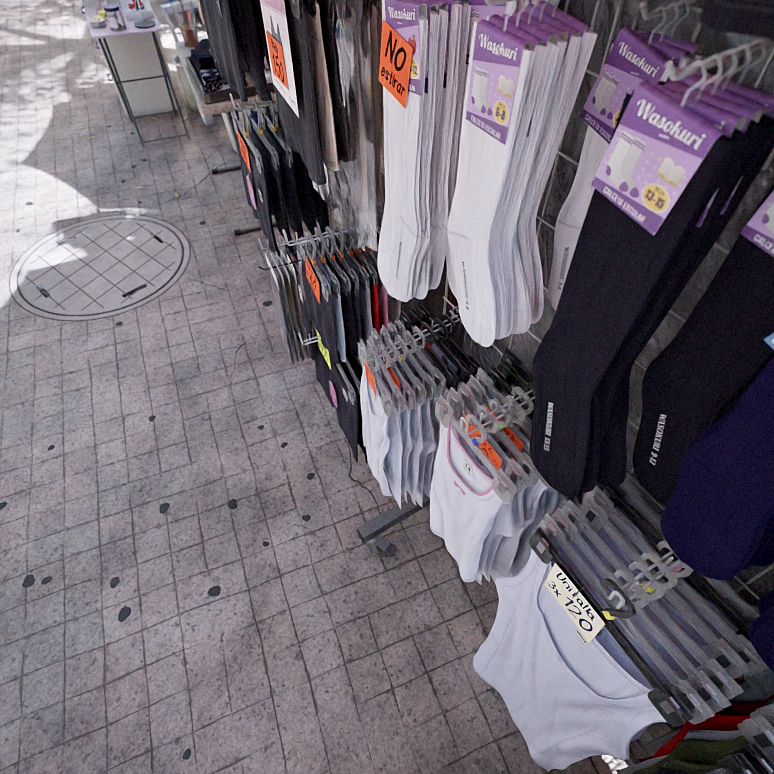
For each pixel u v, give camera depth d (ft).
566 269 2.321
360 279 4.074
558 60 1.665
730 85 1.388
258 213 5.092
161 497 6.233
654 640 2.452
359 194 3.452
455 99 2.251
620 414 2.178
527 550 3.592
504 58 1.650
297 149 3.511
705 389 1.859
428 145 2.373
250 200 5.309
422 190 2.529
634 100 1.390
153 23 9.993
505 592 3.103
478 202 2.042
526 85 1.653
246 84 7.813
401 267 2.943
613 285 1.700
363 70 3.062
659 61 1.647
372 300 4.208
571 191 2.133
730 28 1.104
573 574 2.405
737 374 1.737
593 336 1.871
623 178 1.508
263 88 3.936
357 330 4.284
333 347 4.275
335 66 2.875
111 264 8.927
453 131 2.393
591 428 2.189
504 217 2.100
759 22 1.072
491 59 1.696
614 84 1.792
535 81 1.672
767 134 1.363
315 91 3.020
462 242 2.247
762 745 2.072
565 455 2.315
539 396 2.303
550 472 2.488
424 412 3.719
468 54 2.171
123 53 11.332
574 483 2.345
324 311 4.213
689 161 1.337
